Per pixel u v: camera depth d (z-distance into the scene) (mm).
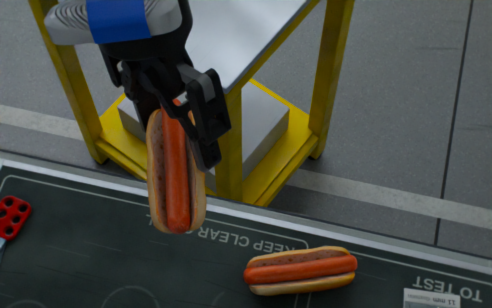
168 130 677
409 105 2061
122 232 957
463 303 914
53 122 2051
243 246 947
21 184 986
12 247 950
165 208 654
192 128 623
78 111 1747
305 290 899
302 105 2066
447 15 2184
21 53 2146
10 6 2214
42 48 2153
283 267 898
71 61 1582
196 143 638
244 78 1198
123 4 517
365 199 1946
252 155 1743
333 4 1428
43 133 2038
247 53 1183
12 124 2050
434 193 1952
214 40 1194
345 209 1935
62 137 2032
